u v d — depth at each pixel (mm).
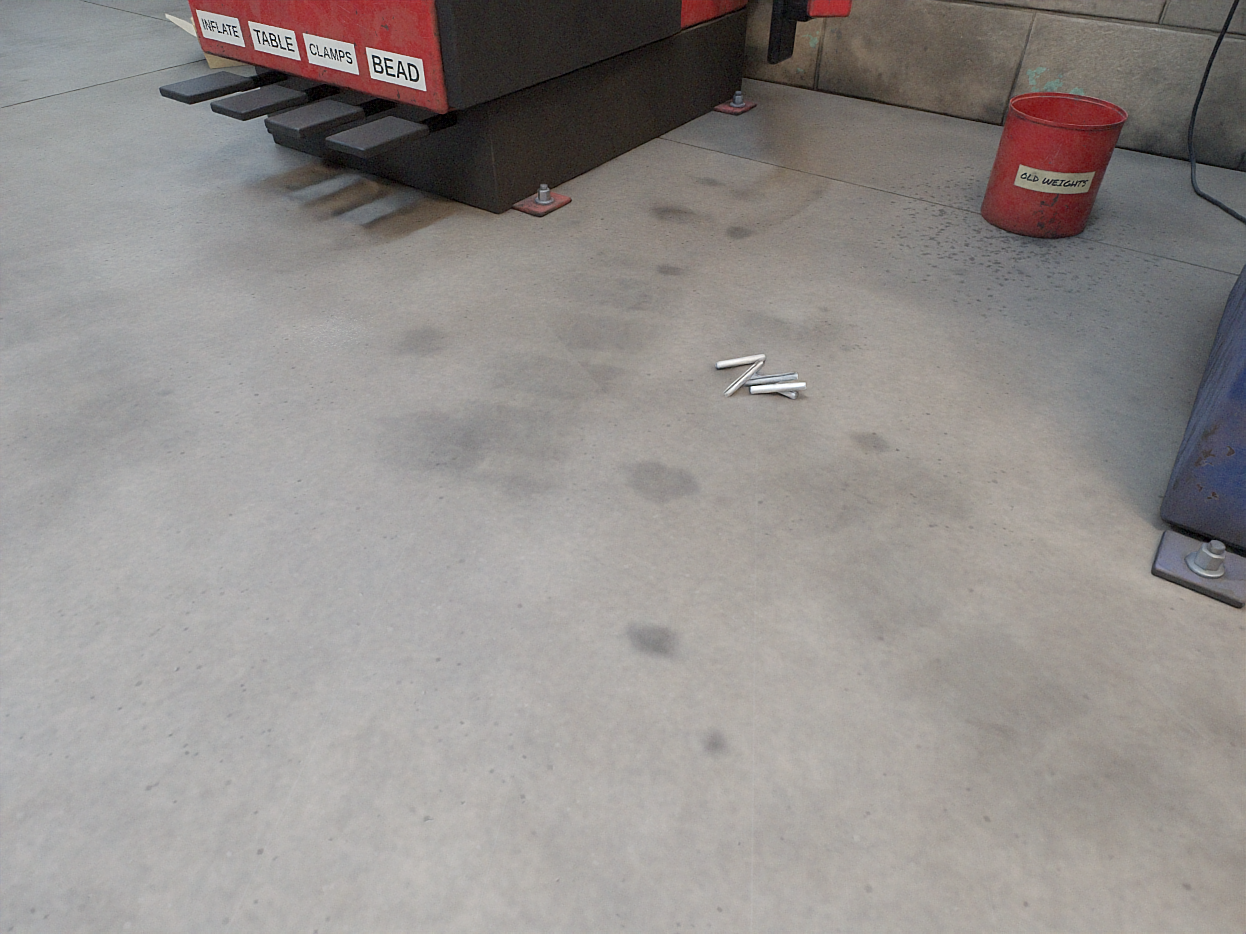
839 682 636
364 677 638
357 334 1027
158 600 697
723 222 1288
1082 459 845
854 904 511
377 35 1131
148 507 785
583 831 546
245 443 860
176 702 620
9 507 784
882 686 634
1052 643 666
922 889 519
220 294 1105
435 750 591
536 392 933
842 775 577
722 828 548
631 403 917
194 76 1892
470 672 642
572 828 548
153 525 766
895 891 518
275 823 549
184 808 557
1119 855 535
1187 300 1102
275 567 726
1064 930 500
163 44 2113
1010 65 1580
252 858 532
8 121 1645
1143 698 627
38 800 561
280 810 556
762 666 648
